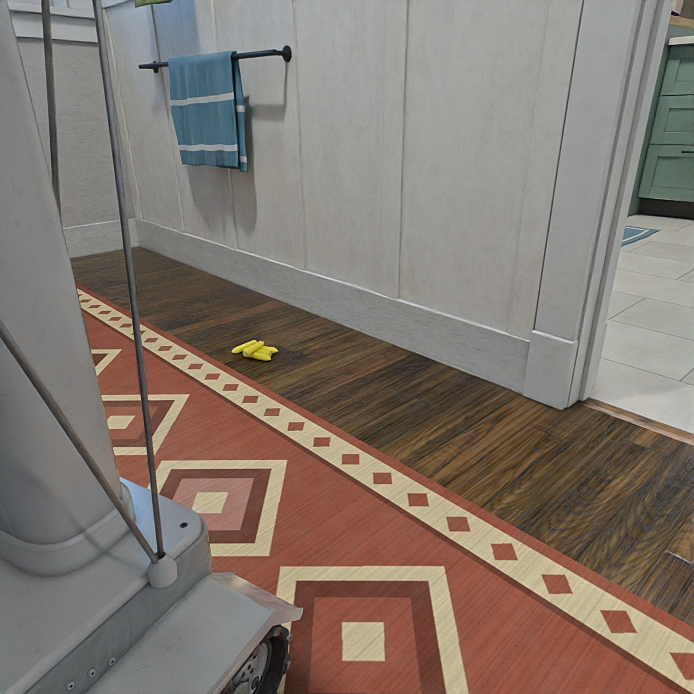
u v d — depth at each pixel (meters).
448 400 1.297
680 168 3.058
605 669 0.683
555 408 1.256
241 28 1.709
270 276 1.975
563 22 1.023
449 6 1.186
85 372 0.519
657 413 1.234
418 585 0.799
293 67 1.578
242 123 1.763
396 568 0.829
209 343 1.626
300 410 1.256
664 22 0.980
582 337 1.195
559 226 1.130
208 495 0.988
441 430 1.179
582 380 1.267
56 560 0.538
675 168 3.075
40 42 2.252
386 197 1.461
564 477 1.029
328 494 0.986
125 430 1.190
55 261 0.471
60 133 2.390
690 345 1.568
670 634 0.727
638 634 0.727
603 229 1.100
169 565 0.535
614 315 1.792
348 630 0.734
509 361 1.322
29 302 0.458
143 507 0.634
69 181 2.467
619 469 1.050
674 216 3.204
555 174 1.113
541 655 0.700
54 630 0.490
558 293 1.174
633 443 1.128
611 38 0.968
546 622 0.743
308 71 1.551
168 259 2.517
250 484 1.015
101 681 0.513
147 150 2.414
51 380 0.489
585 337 1.207
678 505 0.958
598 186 1.052
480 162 1.237
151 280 2.219
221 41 1.802
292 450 1.112
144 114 2.336
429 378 1.402
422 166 1.357
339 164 1.567
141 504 0.639
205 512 0.948
